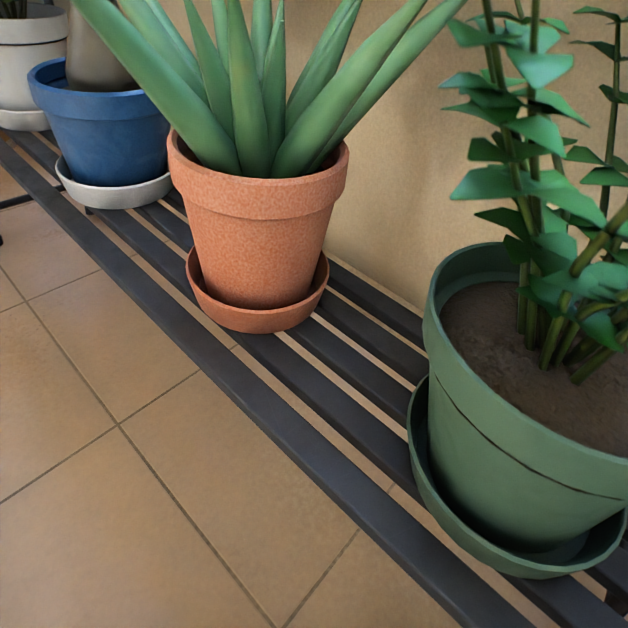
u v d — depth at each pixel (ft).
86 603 1.317
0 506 1.496
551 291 0.640
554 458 0.563
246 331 1.155
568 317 0.608
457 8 0.995
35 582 1.341
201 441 1.779
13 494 1.532
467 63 1.915
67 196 3.102
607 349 0.619
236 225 0.977
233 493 1.633
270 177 1.045
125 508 1.544
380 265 2.664
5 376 1.901
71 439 1.717
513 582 0.789
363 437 0.964
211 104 0.962
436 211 2.278
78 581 1.358
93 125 1.373
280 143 1.024
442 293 0.862
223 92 0.940
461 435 0.706
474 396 0.619
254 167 0.985
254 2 1.191
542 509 0.665
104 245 1.389
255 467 1.722
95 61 1.376
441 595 0.744
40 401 1.828
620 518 0.787
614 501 0.616
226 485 1.653
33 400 1.828
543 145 0.415
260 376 2.070
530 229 0.593
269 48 1.053
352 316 1.264
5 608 1.282
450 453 0.764
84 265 2.541
